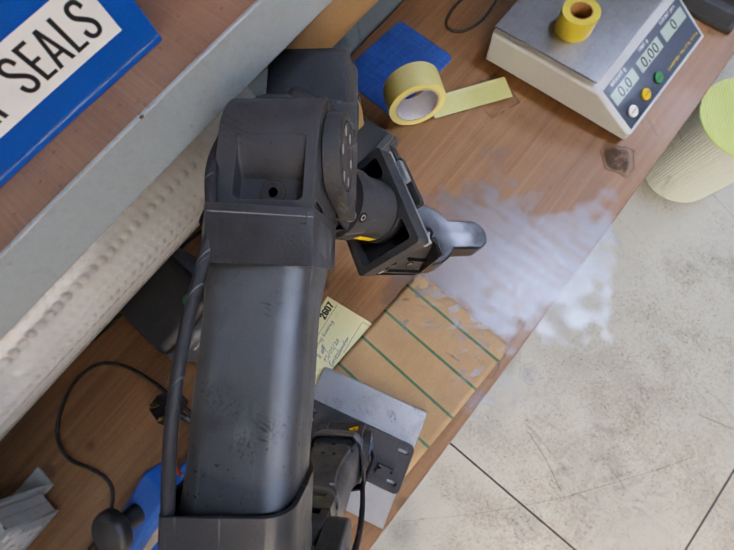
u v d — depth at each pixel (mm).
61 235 185
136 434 638
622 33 651
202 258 165
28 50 155
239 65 206
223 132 181
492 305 643
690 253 1517
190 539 150
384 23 803
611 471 1354
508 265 656
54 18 155
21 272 180
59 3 153
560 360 1459
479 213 684
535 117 721
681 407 1385
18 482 634
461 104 736
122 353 674
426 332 640
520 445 1399
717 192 1568
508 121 724
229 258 168
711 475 1324
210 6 199
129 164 191
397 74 651
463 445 1414
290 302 173
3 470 640
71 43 165
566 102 698
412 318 647
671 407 1388
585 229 660
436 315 645
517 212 679
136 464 626
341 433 442
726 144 1237
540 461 1381
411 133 734
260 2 192
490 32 776
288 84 254
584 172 687
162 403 616
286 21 213
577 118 714
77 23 162
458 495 1375
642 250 1535
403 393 619
